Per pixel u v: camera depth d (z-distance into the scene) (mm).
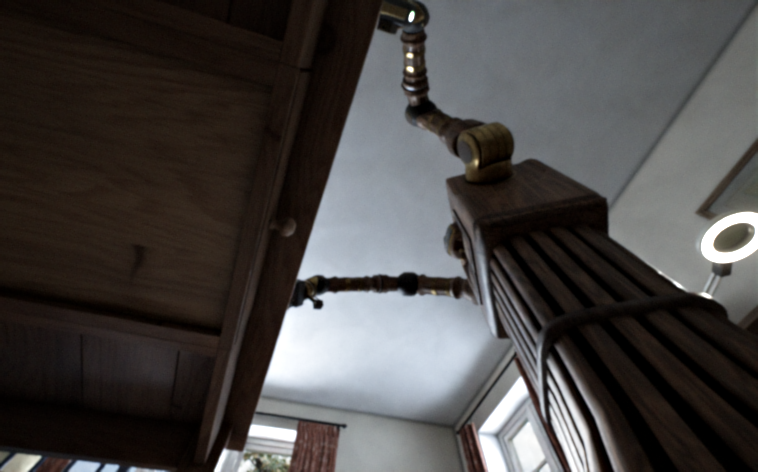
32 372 767
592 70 2093
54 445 745
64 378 778
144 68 431
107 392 803
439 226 2533
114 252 546
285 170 554
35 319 573
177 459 788
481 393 3324
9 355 742
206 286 582
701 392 323
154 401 823
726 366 343
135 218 521
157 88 442
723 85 2003
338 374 3190
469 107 2163
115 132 464
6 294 557
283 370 3141
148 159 482
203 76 438
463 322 2960
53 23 406
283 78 422
